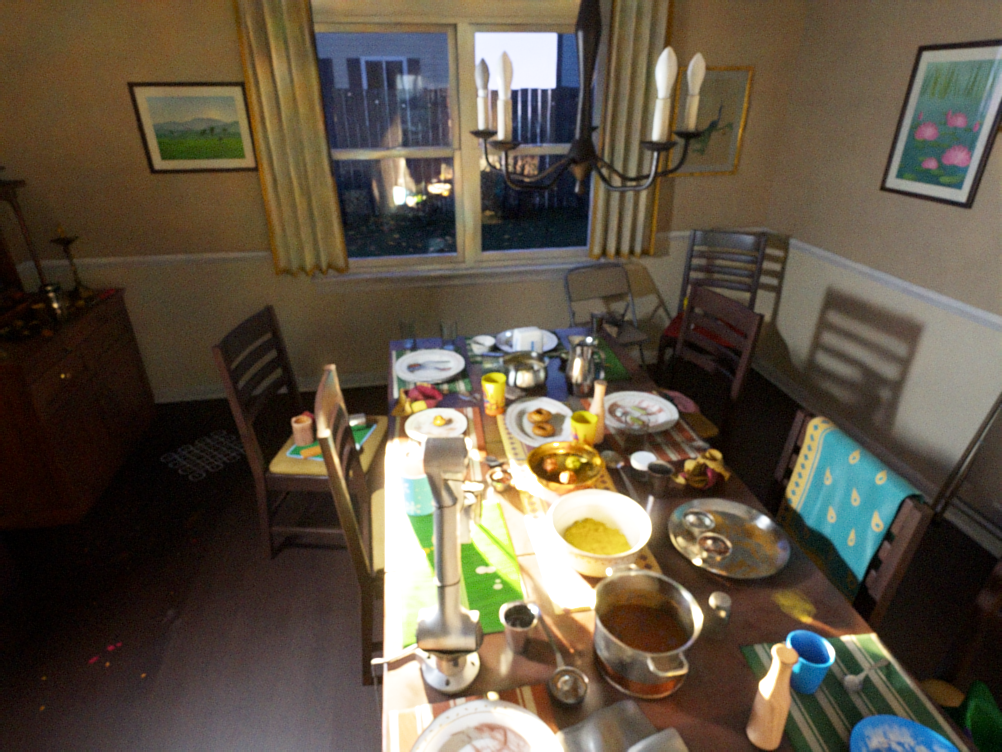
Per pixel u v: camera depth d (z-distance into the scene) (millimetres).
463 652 1075
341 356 3773
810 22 3302
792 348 3670
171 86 2977
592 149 1248
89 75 2920
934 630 2119
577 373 2077
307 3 2832
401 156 3356
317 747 1761
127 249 3292
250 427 2185
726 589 1314
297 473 2246
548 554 1413
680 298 3747
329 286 3550
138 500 2816
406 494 1521
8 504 2584
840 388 3286
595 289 3517
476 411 2034
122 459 3082
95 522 2678
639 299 3941
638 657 1035
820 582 1331
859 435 3157
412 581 1340
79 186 3121
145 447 3229
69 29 2830
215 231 3324
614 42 3082
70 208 3159
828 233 3284
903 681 1111
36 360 2412
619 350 2493
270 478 2265
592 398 2111
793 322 3641
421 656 1134
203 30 2914
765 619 1241
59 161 3057
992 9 2317
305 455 2284
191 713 1860
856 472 1404
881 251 2931
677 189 3654
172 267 3371
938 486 2717
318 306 3607
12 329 2644
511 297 3786
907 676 1120
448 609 1059
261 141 3104
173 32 2898
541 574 1358
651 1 3018
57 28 2821
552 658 1160
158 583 2346
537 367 2219
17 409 2408
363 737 1786
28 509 2610
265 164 3153
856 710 1061
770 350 3897
